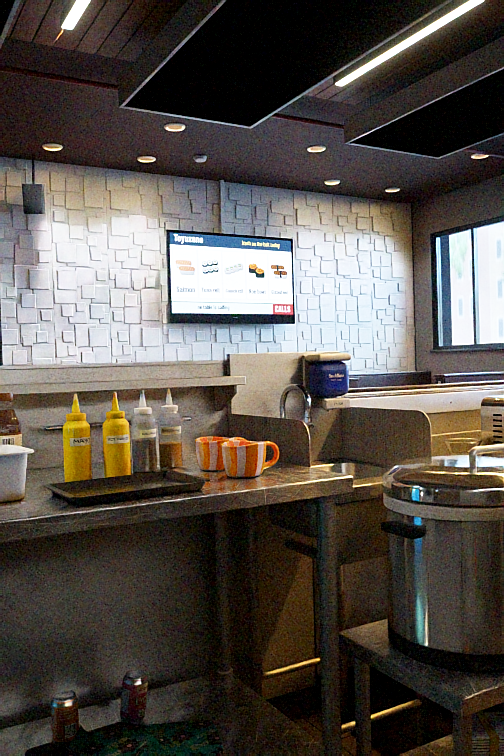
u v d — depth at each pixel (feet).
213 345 22.115
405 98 13.933
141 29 12.023
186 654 6.884
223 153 19.363
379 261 25.390
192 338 21.732
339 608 7.537
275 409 7.272
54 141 17.889
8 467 4.531
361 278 25.030
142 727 5.850
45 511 4.217
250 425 6.677
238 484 4.985
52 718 5.566
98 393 6.440
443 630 4.901
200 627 6.958
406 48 13.062
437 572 4.912
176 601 6.830
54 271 19.694
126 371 6.571
